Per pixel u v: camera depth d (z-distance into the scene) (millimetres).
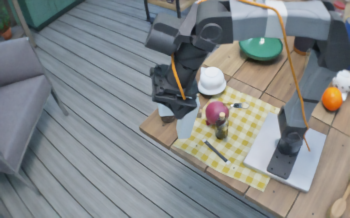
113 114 1937
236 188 736
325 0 432
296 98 600
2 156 1234
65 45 2587
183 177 1581
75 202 1531
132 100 2003
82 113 1976
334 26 401
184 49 512
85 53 2447
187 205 1469
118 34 2576
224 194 1487
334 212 606
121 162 1684
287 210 673
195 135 859
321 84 536
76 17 2939
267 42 1081
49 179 1643
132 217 1451
